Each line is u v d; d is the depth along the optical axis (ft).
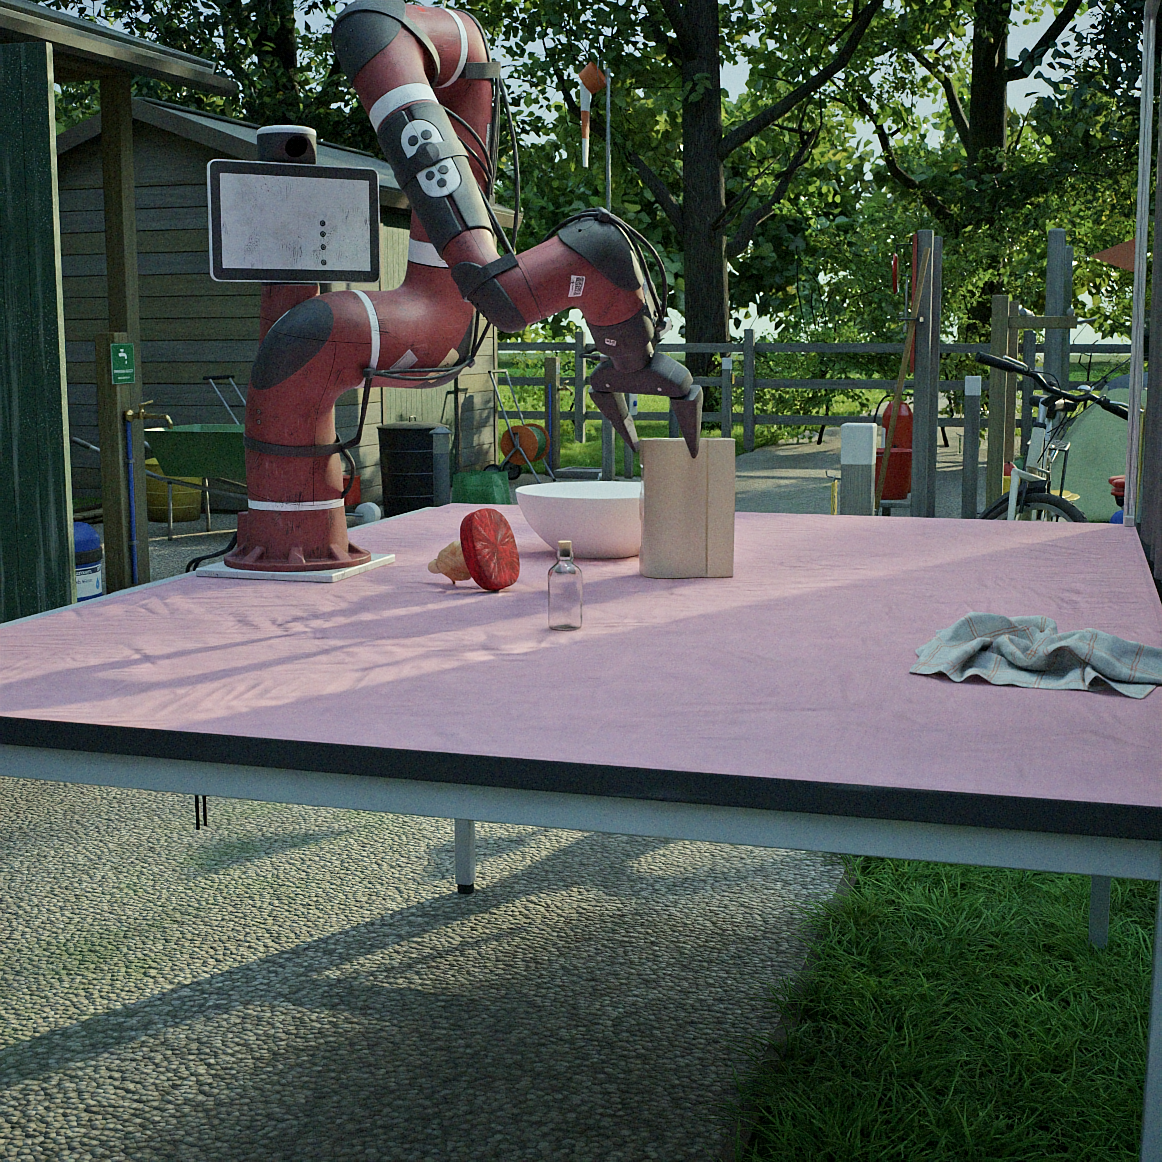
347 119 63.184
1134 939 9.633
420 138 6.455
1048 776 3.991
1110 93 51.375
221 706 4.769
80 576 19.812
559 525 7.734
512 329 6.427
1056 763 4.111
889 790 3.913
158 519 31.955
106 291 33.419
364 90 6.578
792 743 4.326
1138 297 9.014
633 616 6.273
